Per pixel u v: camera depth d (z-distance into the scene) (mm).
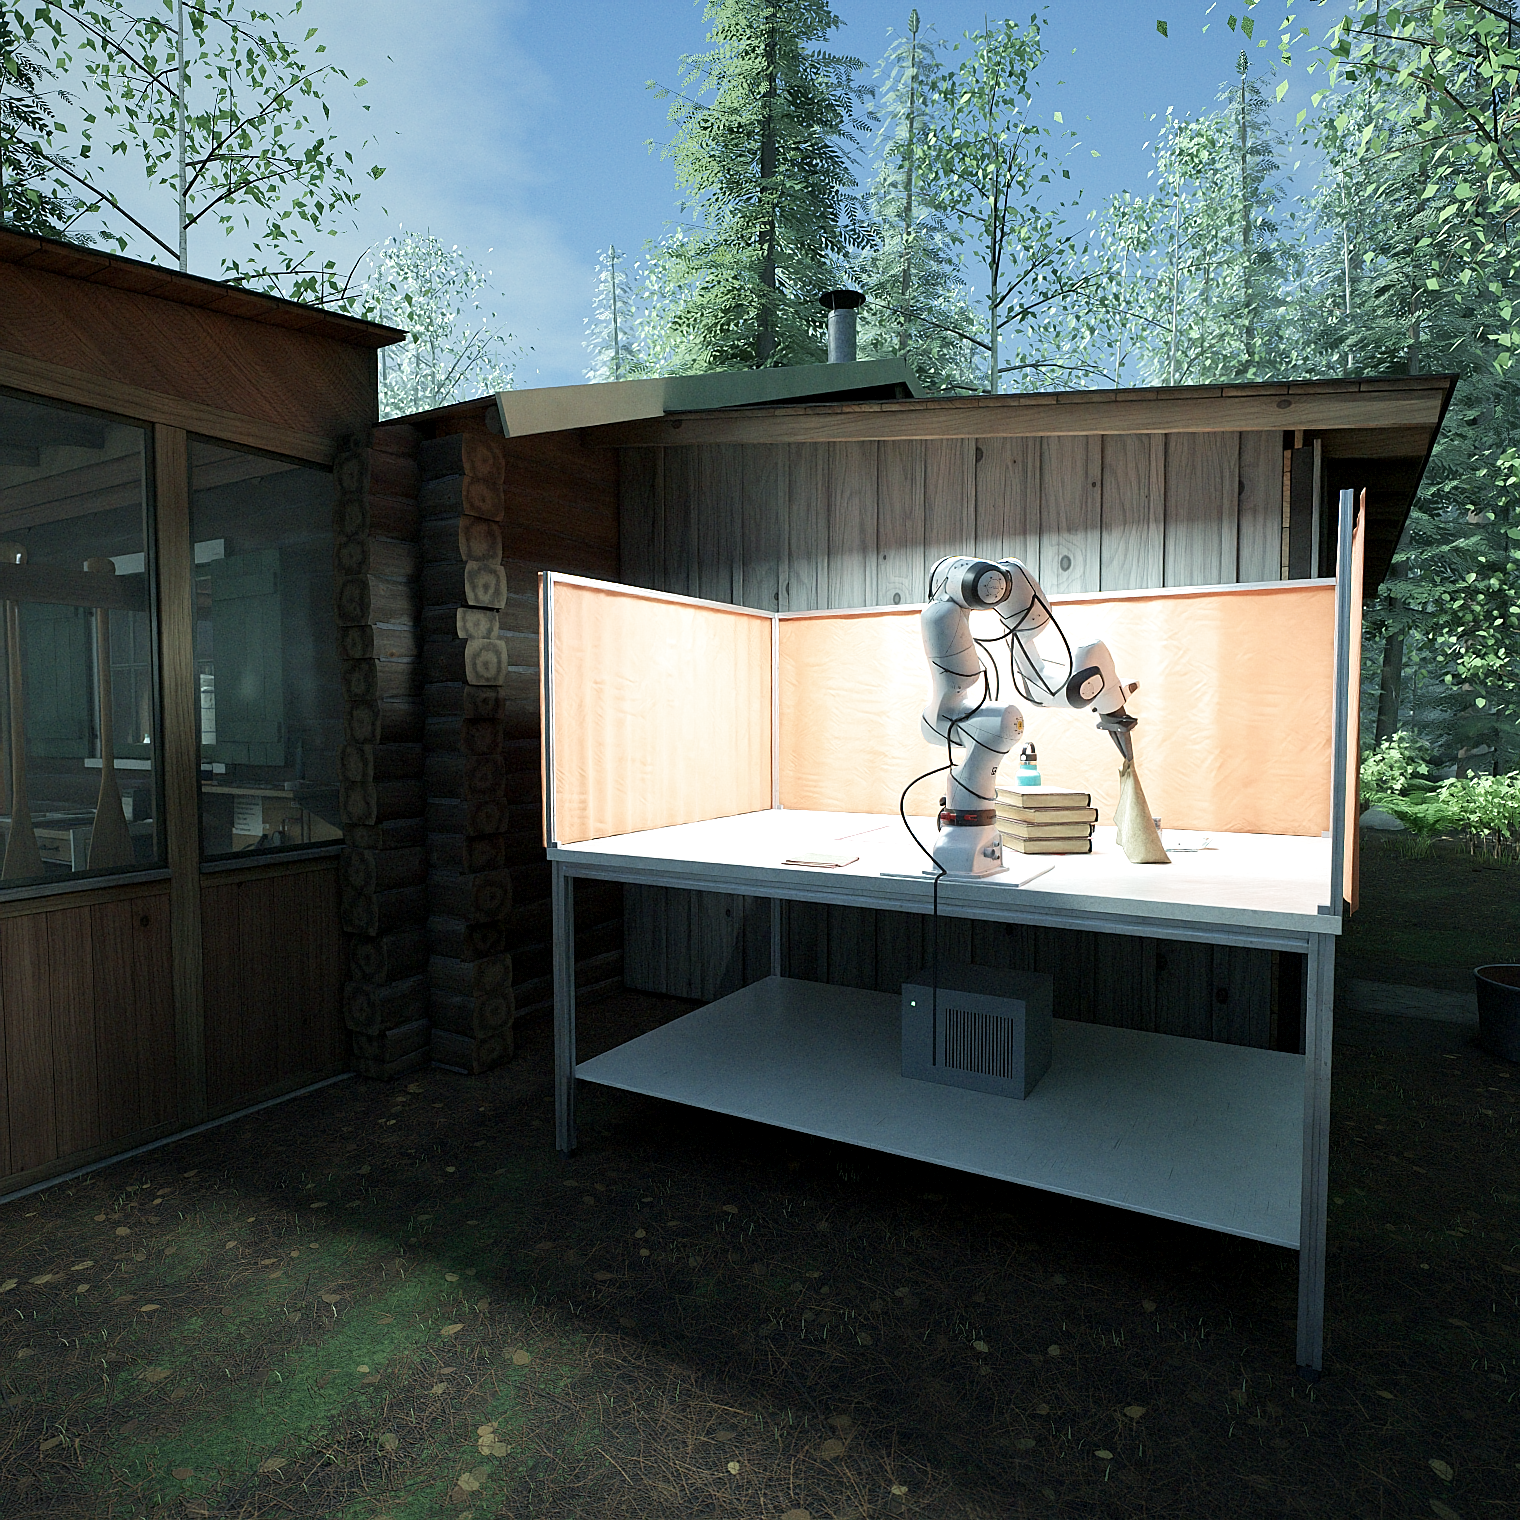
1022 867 2284
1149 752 3144
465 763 3350
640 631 3092
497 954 3514
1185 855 2526
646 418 3923
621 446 4039
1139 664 3149
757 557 3975
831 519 3798
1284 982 3068
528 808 3897
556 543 3996
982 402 3225
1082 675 2276
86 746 4530
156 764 2860
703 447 4085
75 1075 2681
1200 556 3136
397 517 3317
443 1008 3448
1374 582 5810
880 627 3591
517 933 3855
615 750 3007
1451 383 2623
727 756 3550
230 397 3012
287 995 3227
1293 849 2630
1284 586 2895
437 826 3425
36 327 2556
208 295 2831
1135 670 3154
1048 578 3385
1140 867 2331
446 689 3374
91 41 11010
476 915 3374
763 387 4516
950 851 2170
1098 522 3279
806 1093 2619
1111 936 3330
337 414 3335
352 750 3311
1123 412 3012
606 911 4327
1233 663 3004
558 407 3341
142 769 4303
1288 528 3007
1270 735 2971
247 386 3058
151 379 2809
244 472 3867
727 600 4058
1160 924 1921
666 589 4213
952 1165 2208
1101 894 1982
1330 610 2865
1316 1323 1811
